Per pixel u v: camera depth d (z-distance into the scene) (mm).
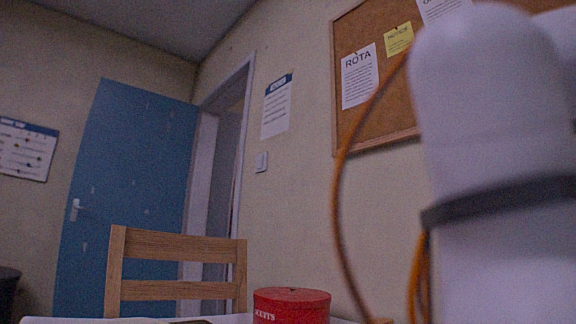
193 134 2087
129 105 1806
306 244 886
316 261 834
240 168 1339
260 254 1071
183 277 1831
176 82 2375
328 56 1016
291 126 1101
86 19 1846
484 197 94
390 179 699
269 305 560
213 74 2104
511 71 85
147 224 1733
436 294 525
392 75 156
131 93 1828
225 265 2289
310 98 1046
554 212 84
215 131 2273
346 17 956
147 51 2223
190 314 1803
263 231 1090
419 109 129
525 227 88
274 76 1307
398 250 630
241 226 1232
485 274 97
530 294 72
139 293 579
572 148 84
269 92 1301
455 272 114
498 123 91
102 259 1495
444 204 115
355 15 918
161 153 1899
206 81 2210
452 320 97
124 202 1666
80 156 1535
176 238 700
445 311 110
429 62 110
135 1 1730
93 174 1570
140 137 1820
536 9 440
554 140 82
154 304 1626
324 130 944
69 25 1770
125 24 1957
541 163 84
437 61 106
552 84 82
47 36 1646
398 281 607
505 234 93
